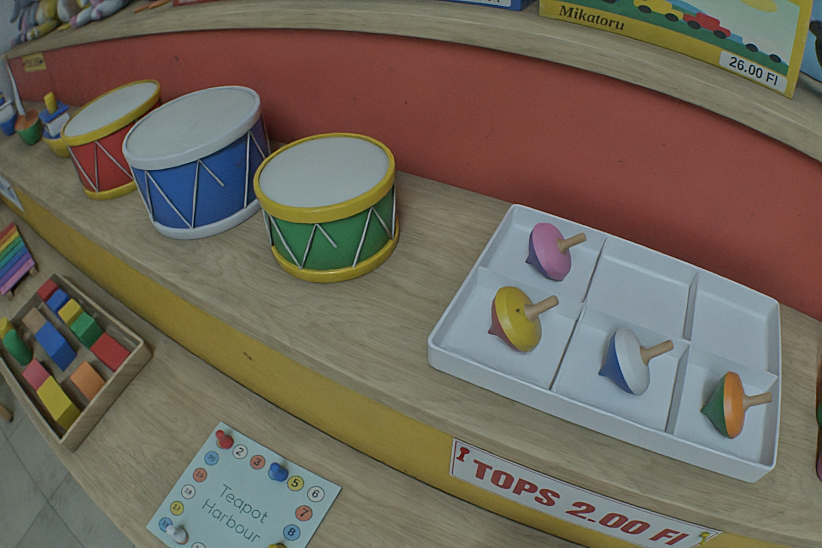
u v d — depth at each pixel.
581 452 0.314
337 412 0.475
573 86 0.384
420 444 0.425
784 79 0.297
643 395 0.336
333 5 0.449
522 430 0.331
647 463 0.300
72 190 0.605
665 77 0.322
